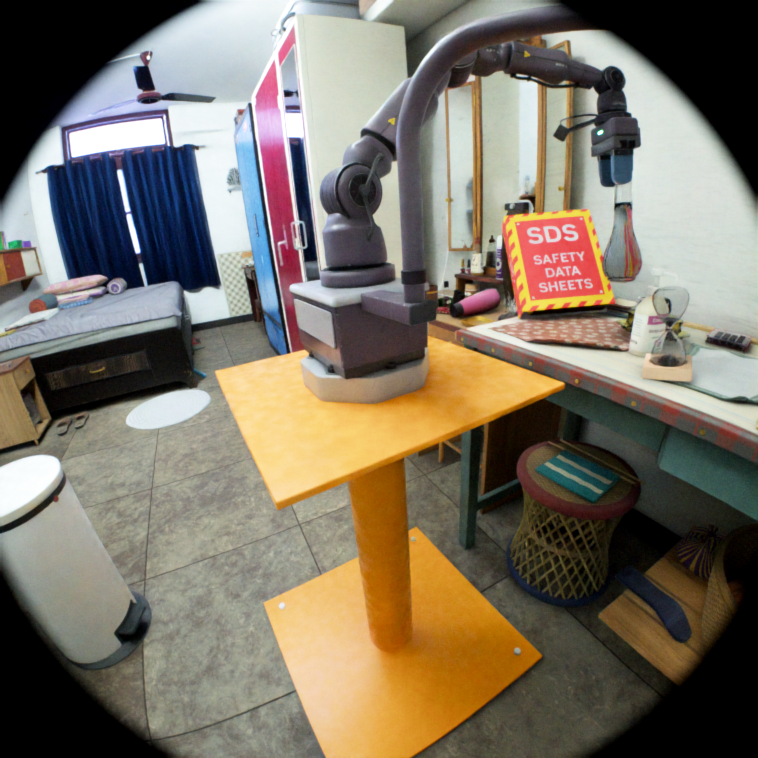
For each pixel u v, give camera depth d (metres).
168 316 2.701
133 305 2.759
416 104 0.346
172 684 0.902
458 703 0.834
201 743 0.758
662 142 0.882
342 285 0.572
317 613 1.100
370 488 0.732
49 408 2.452
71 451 2.112
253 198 2.807
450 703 0.836
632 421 0.641
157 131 3.879
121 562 1.316
